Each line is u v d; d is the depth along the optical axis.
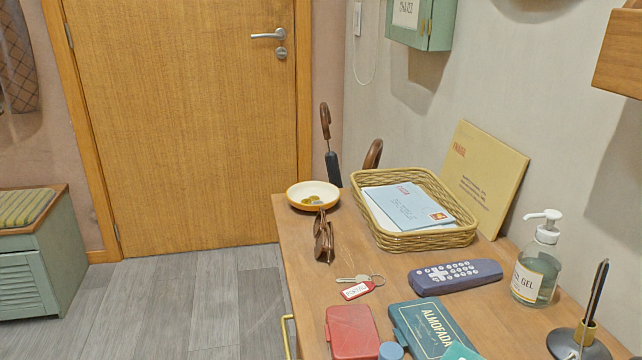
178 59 1.691
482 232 0.782
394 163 1.331
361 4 1.523
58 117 1.692
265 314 1.703
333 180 1.456
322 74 1.833
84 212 1.886
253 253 2.085
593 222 0.581
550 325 0.575
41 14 1.528
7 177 1.752
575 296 0.625
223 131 1.856
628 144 0.518
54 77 1.626
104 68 1.650
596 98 0.559
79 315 1.689
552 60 0.632
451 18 0.891
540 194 0.682
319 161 2.012
